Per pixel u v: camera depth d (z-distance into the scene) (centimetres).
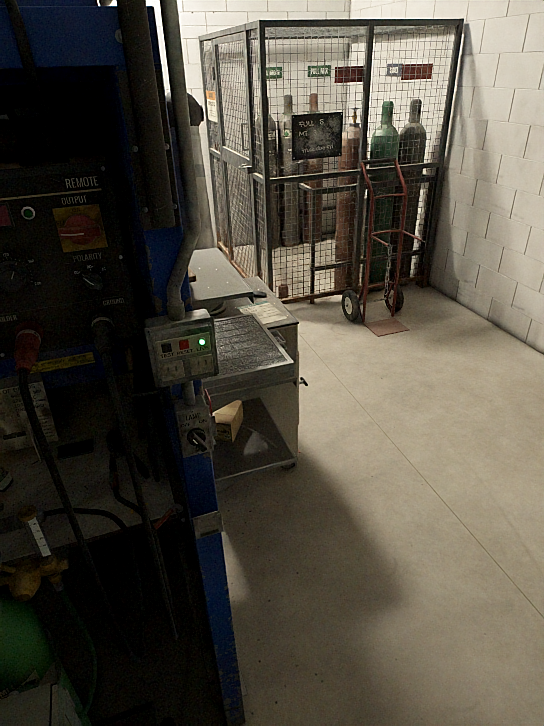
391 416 291.1
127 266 87.0
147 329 74.5
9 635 92.8
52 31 56.6
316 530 221.9
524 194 333.7
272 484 247.0
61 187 77.4
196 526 100.6
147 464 130.5
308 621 185.9
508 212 349.9
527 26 305.8
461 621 184.1
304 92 511.7
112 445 132.9
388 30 424.5
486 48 339.0
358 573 202.7
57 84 104.0
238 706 150.4
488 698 161.6
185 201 68.8
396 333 378.8
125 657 176.4
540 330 344.1
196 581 128.2
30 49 55.1
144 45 57.3
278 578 201.8
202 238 200.6
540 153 315.3
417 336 373.8
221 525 103.0
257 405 203.6
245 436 186.9
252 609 190.6
